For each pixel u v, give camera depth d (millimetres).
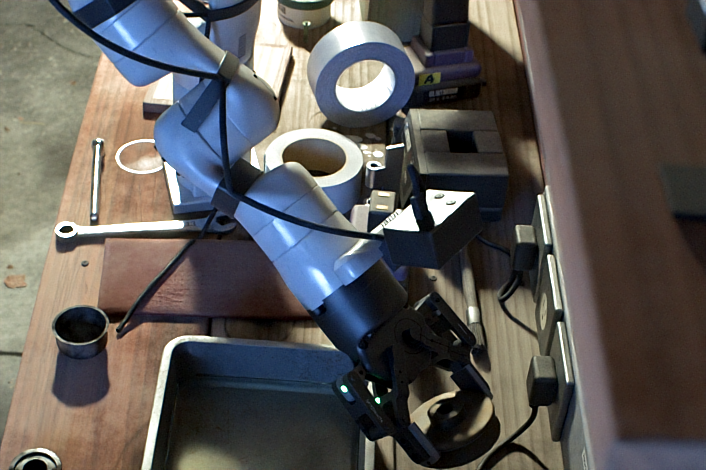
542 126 434
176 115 1044
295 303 1421
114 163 1569
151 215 1510
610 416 329
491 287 1490
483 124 1577
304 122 1667
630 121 418
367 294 1069
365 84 1742
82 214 1499
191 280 1428
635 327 351
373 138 1659
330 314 1073
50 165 2968
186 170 1048
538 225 1402
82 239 1469
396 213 1071
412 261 993
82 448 1262
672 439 325
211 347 1301
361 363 1080
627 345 346
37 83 3187
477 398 1137
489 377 1392
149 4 1001
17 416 1279
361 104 1663
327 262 1060
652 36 457
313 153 1583
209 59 1024
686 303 360
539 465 1316
